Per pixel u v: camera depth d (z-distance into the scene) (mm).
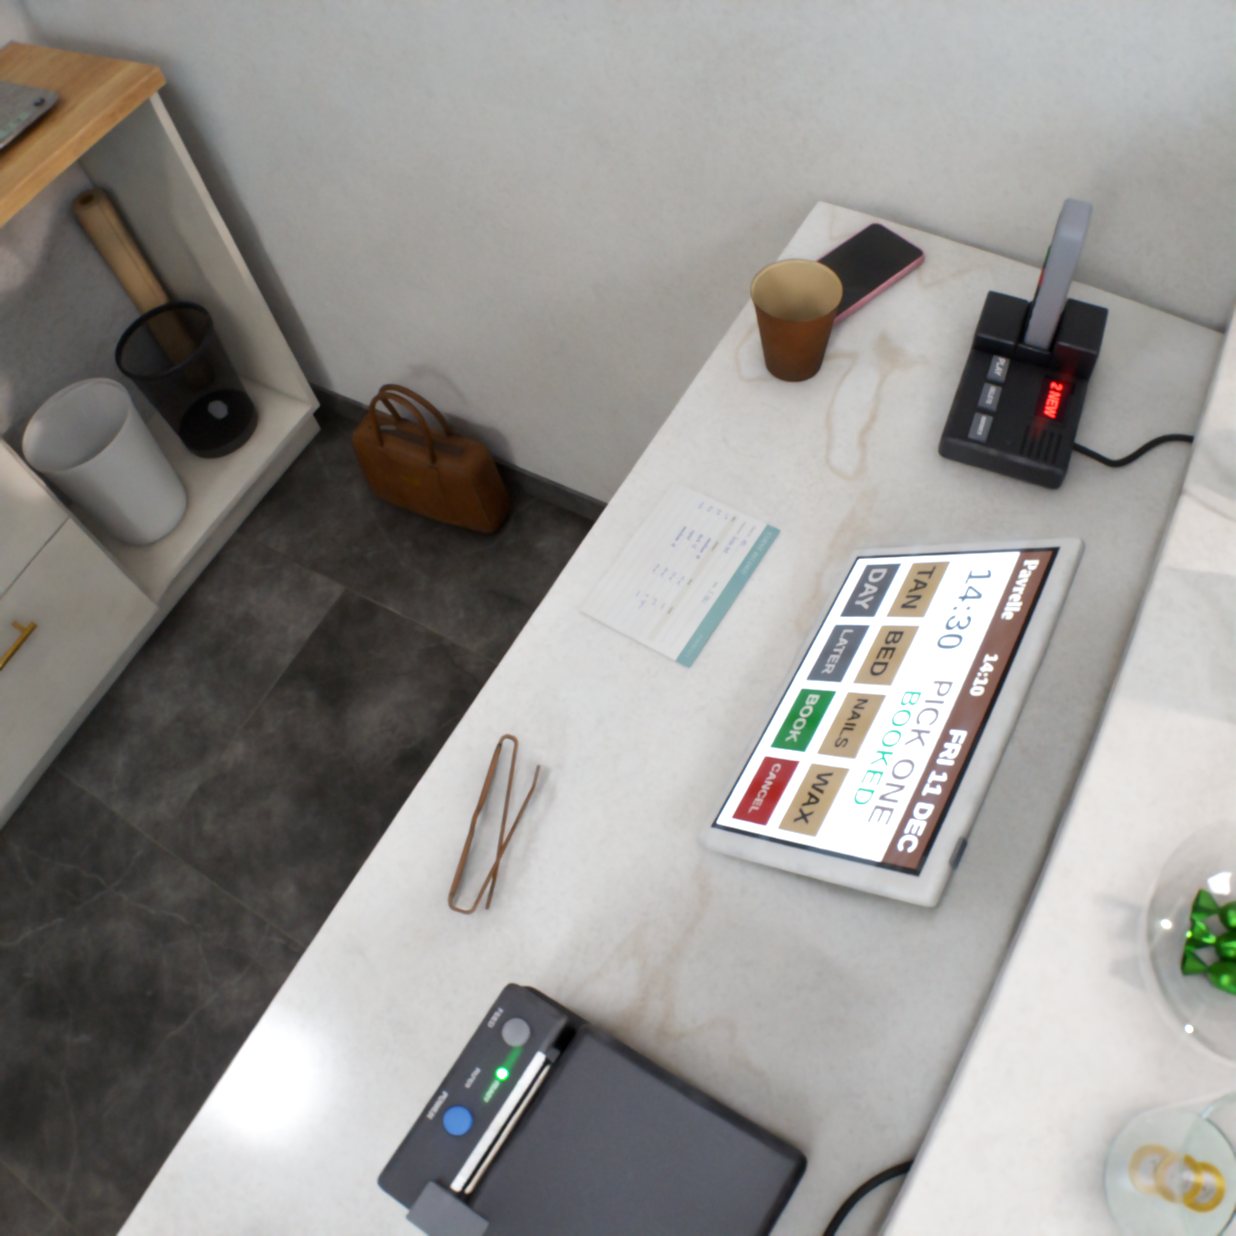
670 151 1104
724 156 1070
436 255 1508
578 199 1248
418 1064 655
